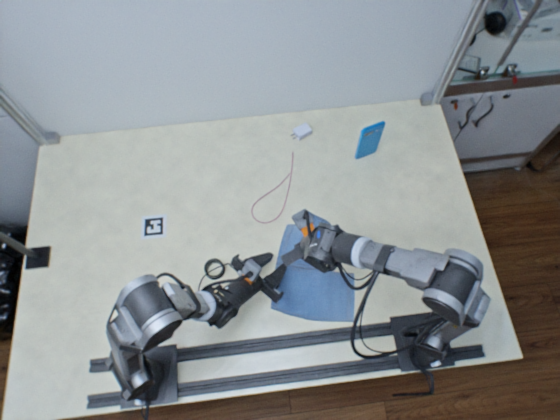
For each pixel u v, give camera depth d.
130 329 0.665
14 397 1.000
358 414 1.669
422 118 1.313
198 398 0.996
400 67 1.199
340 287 1.094
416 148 1.269
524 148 1.910
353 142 1.279
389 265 0.698
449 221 1.173
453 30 1.096
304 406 1.682
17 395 1.002
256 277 0.939
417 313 1.037
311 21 1.014
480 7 1.000
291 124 1.307
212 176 1.236
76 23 0.941
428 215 1.181
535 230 1.976
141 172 1.243
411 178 1.229
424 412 1.670
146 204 1.201
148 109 1.232
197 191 1.216
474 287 0.671
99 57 1.036
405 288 1.099
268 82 1.190
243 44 1.054
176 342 1.048
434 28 1.082
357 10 1.001
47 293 1.099
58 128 1.261
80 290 1.102
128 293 0.655
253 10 0.966
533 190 2.060
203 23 0.982
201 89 1.183
